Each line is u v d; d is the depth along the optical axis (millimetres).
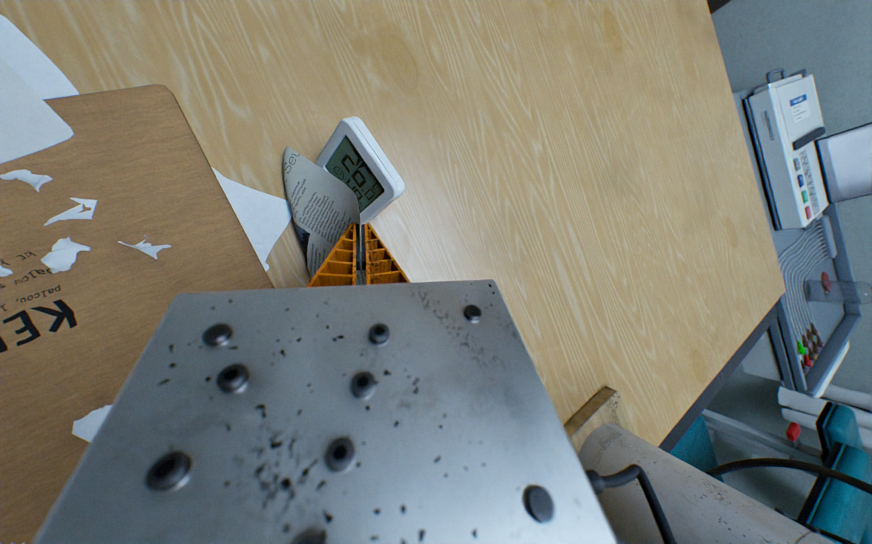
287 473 56
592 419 302
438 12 274
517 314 292
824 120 852
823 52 810
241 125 204
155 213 179
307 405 65
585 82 352
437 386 75
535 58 321
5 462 150
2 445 150
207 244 189
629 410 352
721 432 1163
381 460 60
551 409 76
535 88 318
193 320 75
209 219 190
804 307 787
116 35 180
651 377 372
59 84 168
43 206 160
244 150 204
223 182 197
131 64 182
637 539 229
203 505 50
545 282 309
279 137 213
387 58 251
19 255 155
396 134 250
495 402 74
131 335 172
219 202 193
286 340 76
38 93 164
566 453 69
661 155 408
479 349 85
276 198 210
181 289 182
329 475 57
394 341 82
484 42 294
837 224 857
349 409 66
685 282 415
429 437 65
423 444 64
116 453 53
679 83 436
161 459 52
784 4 836
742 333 473
